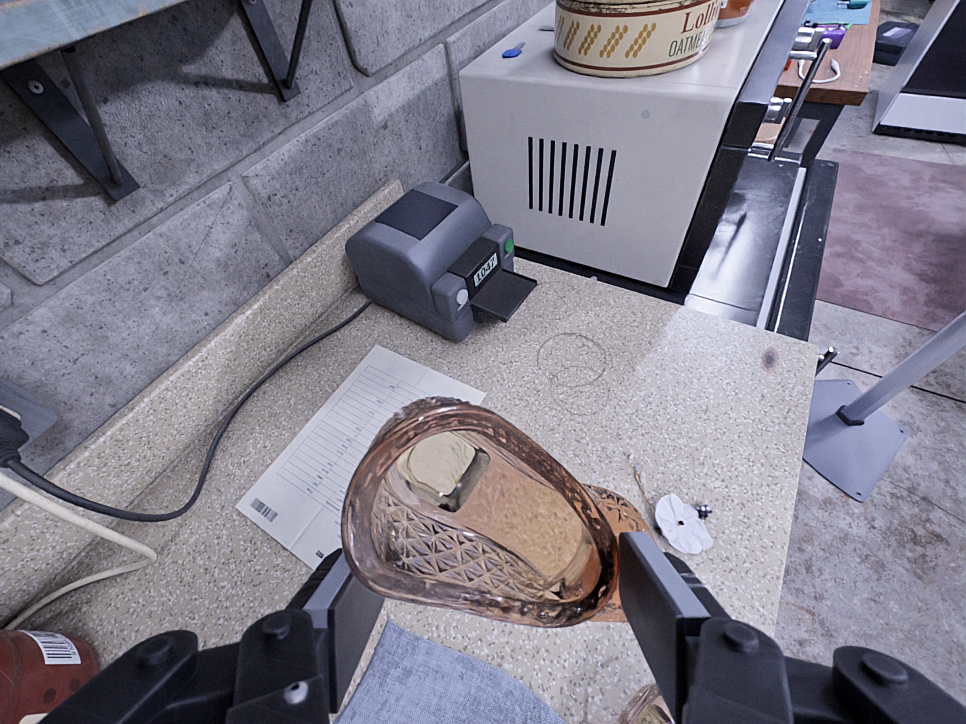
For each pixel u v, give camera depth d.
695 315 0.504
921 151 2.087
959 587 1.018
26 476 0.270
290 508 0.415
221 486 0.440
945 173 1.959
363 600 0.099
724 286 0.605
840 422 1.295
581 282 0.561
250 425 0.483
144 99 0.346
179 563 0.396
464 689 0.312
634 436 0.419
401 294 0.505
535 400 0.458
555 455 0.417
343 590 0.088
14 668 0.291
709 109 0.411
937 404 1.299
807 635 0.997
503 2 0.719
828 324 1.527
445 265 0.467
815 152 1.203
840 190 1.974
